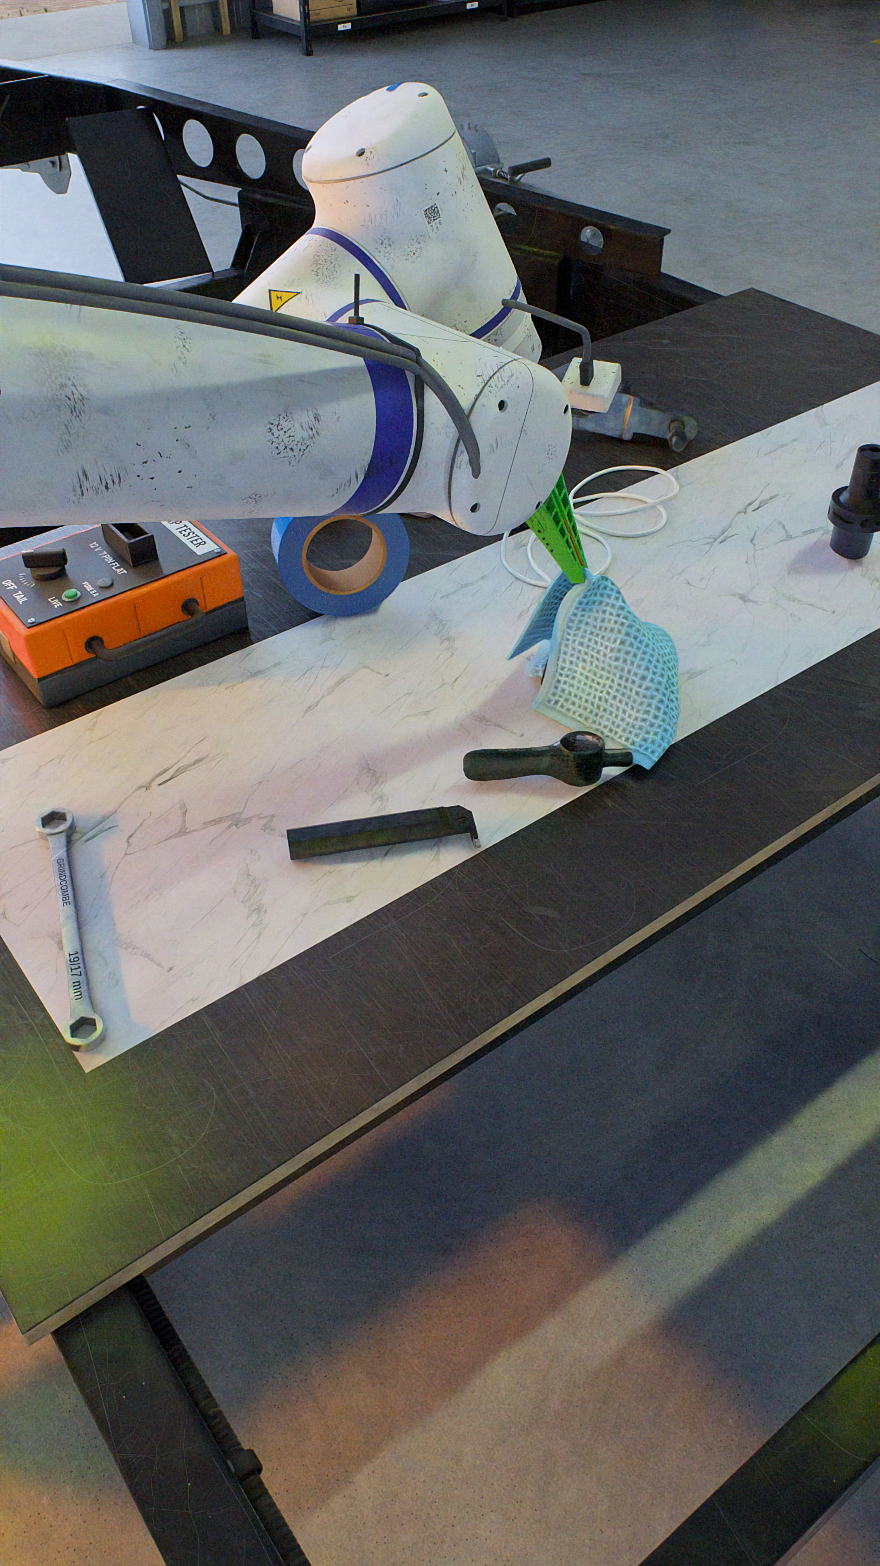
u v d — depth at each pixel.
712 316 1.786
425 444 0.621
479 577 1.266
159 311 0.463
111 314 0.495
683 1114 1.444
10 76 2.507
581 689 1.079
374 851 0.971
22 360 0.455
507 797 1.017
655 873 0.949
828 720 1.086
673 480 1.406
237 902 0.933
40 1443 1.182
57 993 0.870
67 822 0.984
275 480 0.564
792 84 5.062
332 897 0.935
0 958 0.895
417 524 1.353
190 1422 0.668
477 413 0.632
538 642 1.139
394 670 1.149
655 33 5.815
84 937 0.908
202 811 1.008
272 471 0.558
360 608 1.211
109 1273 0.715
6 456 0.459
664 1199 1.364
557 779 1.032
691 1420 1.190
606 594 1.044
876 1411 0.784
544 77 5.199
